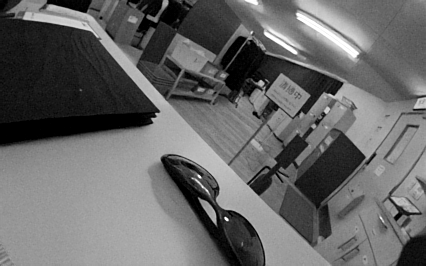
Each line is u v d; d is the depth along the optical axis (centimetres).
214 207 12.5
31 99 8.3
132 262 7.9
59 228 6.4
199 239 12.4
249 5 364.9
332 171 236.9
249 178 201.2
